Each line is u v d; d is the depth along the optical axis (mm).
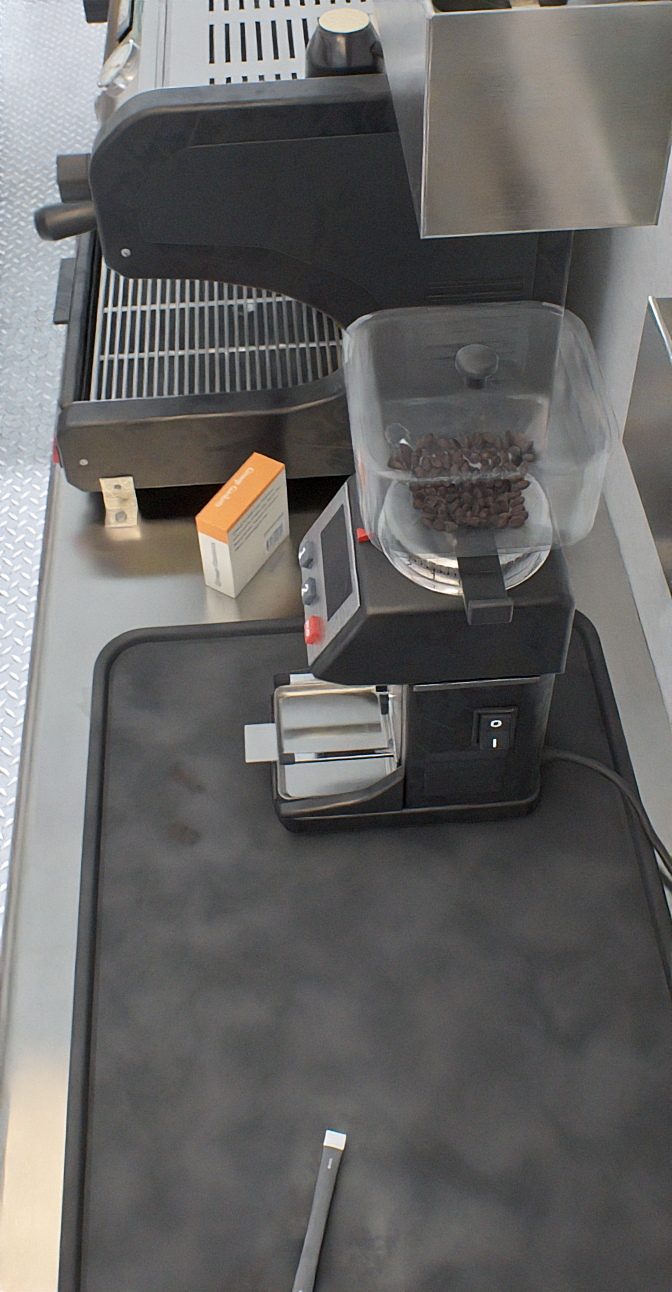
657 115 539
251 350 1192
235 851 933
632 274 1024
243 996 859
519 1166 779
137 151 918
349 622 777
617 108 535
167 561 1131
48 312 2821
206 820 951
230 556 1061
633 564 1081
